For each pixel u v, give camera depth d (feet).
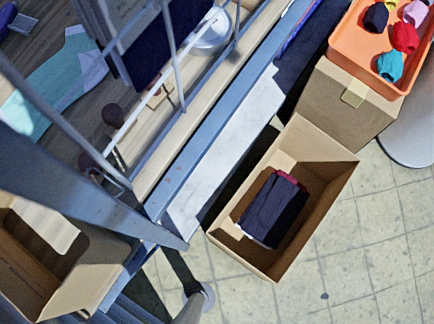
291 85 3.635
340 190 2.976
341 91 2.812
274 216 3.485
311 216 3.514
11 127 0.451
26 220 1.866
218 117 1.657
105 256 1.470
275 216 3.484
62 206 0.687
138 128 1.579
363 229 3.830
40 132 1.555
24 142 0.468
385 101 2.692
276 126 4.087
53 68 1.627
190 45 1.084
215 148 3.474
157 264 3.728
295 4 1.811
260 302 3.649
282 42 1.762
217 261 3.745
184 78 1.635
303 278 3.709
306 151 3.589
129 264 1.865
